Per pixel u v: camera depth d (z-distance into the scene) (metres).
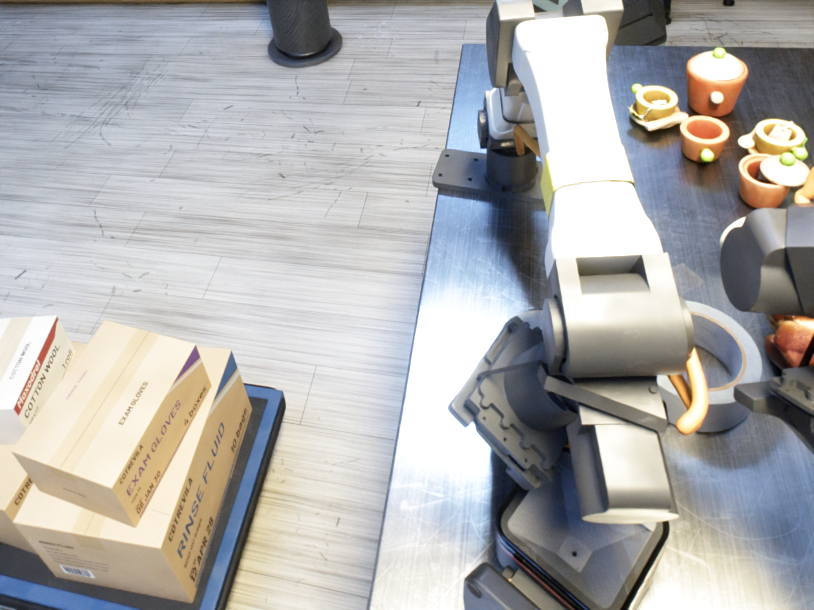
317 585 1.386
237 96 2.802
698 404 0.430
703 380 0.441
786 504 0.597
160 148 2.593
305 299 1.952
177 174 2.460
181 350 1.277
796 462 0.622
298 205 2.256
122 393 1.222
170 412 1.227
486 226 0.891
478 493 0.636
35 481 1.208
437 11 3.137
